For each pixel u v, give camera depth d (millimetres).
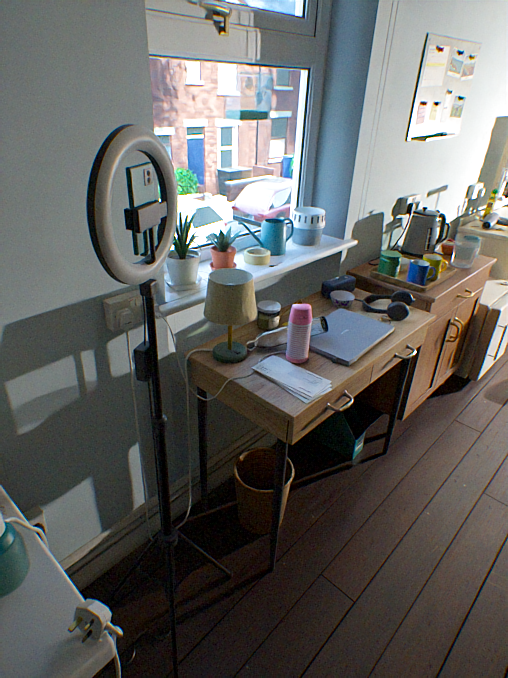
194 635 1415
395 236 2368
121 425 1413
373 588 1566
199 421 1589
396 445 2193
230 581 1567
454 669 1368
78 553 1466
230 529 1746
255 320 1679
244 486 1608
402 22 1738
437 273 1953
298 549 1683
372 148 1901
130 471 1519
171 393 1529
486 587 1591
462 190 2825
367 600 1530
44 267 1054
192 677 1320
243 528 1752
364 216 2057
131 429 1451
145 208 789
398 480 1999
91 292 1167
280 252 1773
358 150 1830
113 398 1349
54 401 1204
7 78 876
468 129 2551
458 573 1630
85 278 1140
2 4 834
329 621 1467
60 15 904
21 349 1085
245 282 1399
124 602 1496
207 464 1823
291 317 1368
